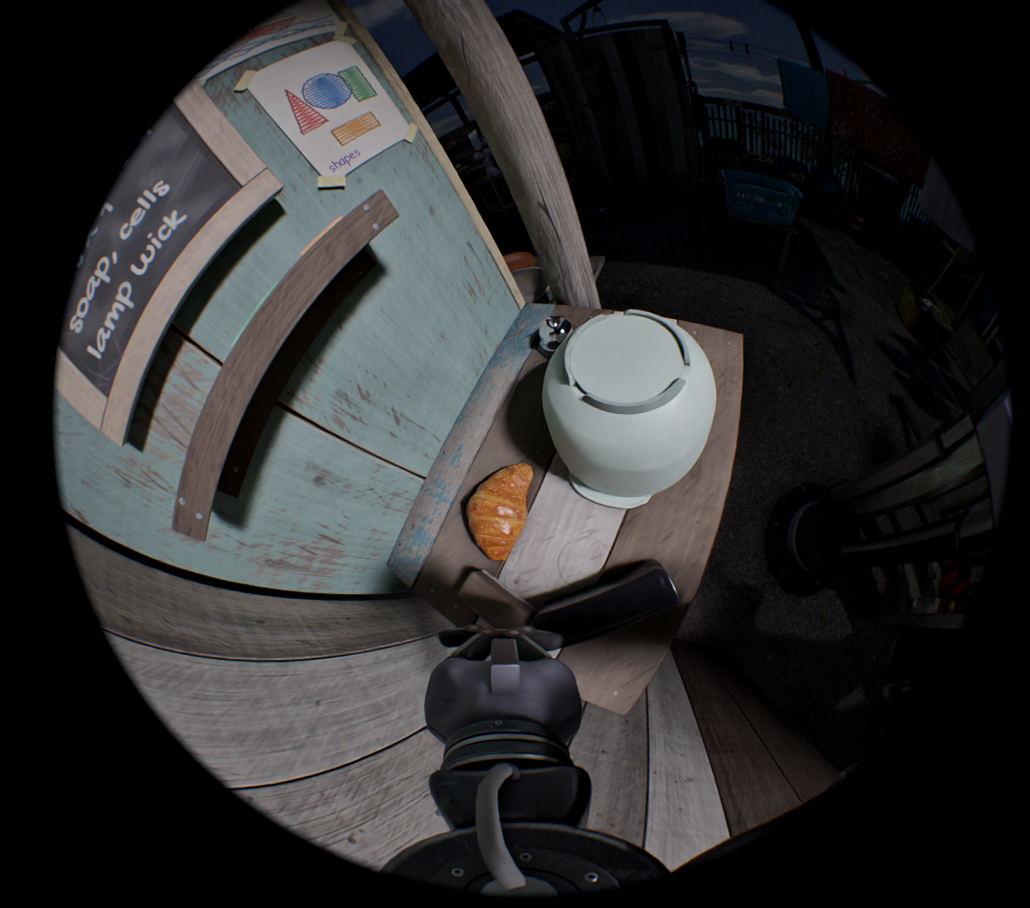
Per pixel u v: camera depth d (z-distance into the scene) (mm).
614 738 189
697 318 1350
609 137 1593
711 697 295
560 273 464
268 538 206
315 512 269
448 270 370
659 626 233
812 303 1074
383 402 340
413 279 324
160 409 81
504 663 95
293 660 134
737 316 1258
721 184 2064
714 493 282
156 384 74
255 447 179
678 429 218
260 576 189
